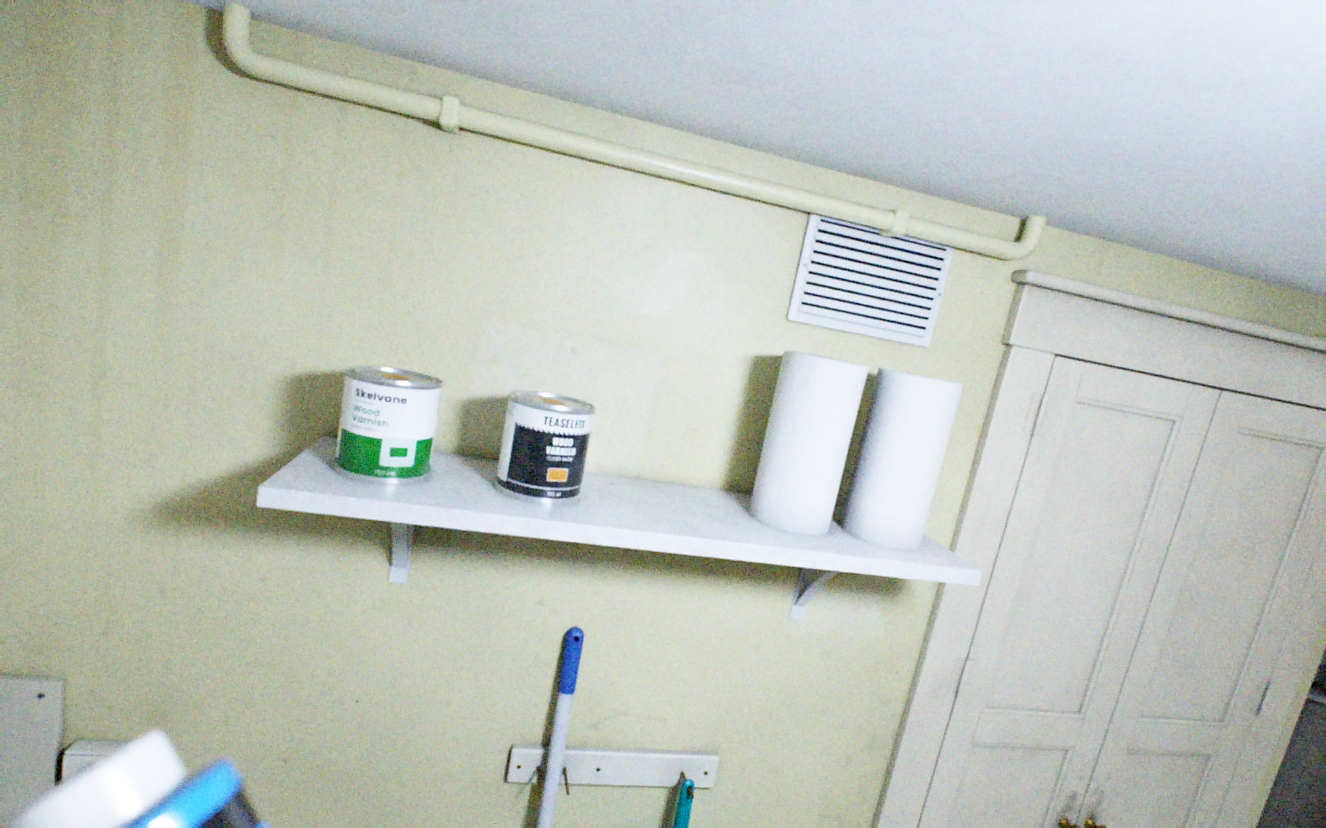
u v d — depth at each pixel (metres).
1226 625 1.297
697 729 1.124
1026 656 1.216
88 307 0.833
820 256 0.994
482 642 1.020
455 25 0.692
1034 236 1.017
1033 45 0.498
